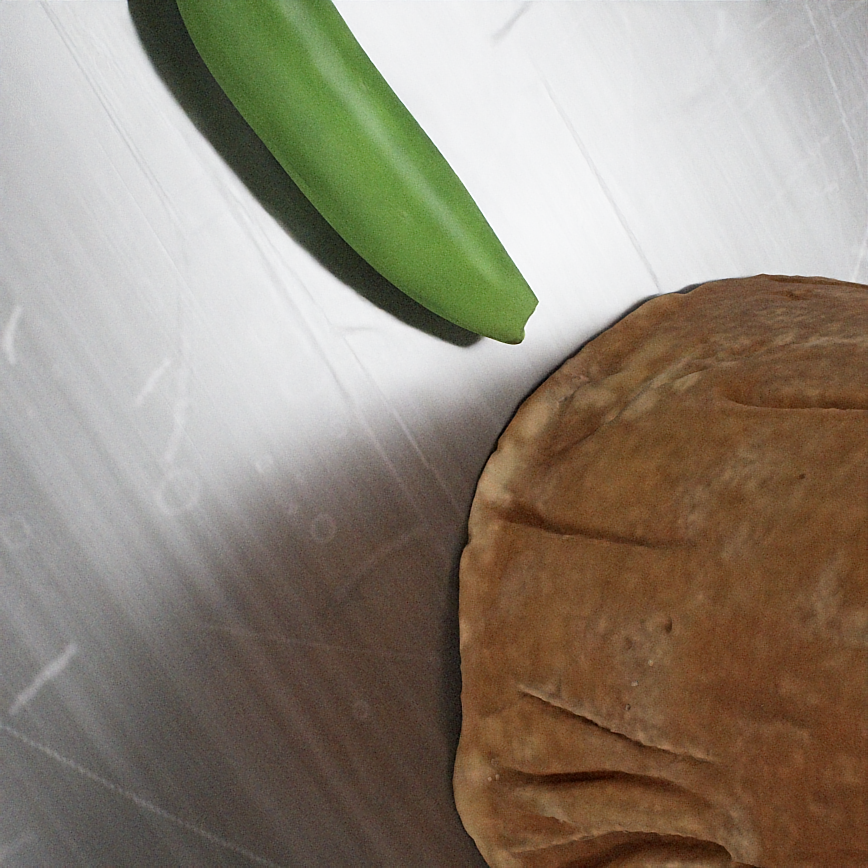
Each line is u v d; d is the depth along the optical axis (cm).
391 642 28.0
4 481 25.4
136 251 26.2
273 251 27.2
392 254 27.1
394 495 28.1
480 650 28.1
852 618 23.4
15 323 25.4
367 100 26.5
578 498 27.5
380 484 27.9
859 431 24.8
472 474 28.6
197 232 26.7
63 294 25.8
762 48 31.2
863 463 24.4
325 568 27.5
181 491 26.5
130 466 26.2
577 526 27.4
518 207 29.0
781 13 31.4
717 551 25.2
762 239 31.2
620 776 26.4
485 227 27.6
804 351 26.9
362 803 27.8
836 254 31.9
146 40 26.3
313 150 26.4
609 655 26.2
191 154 26.6
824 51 31.8
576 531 27.5
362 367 27.8
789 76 31.5
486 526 28.4
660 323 29.5
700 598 25.2
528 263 29.1
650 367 28.4
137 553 26.2
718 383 27.1
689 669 25.1
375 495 27.9
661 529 26.2
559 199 29.4
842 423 25.1
